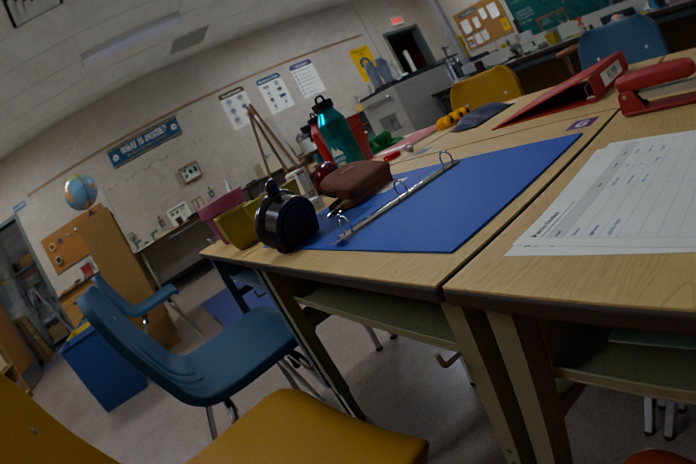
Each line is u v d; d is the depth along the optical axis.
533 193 0.385
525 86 3.325
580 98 0.675
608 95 0.601
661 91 0.386
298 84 6.657
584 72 0.733
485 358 0.357
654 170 0.276
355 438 0.557
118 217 5.328
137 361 0.821
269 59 6.432
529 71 3.204
